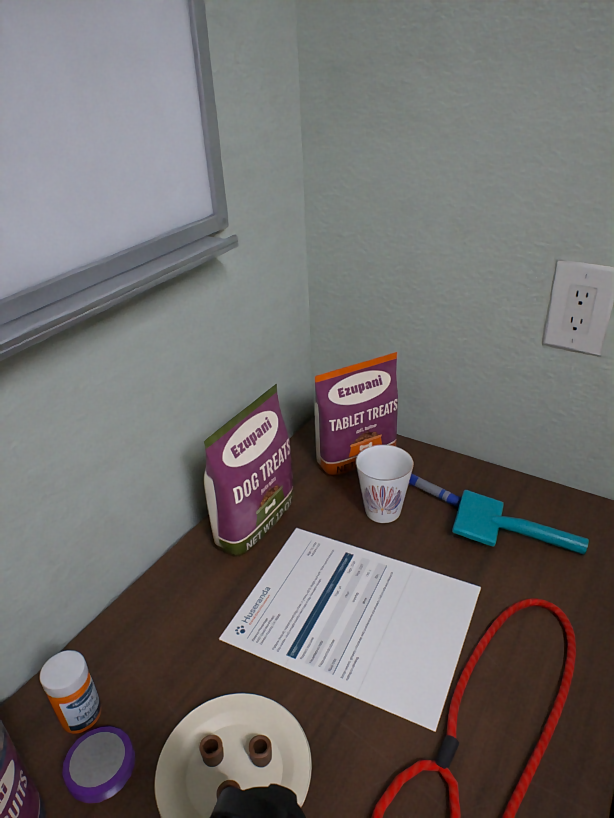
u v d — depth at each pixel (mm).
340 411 969
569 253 824
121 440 792
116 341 742
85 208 646
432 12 775
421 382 1055
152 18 656
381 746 651
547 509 944
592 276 817
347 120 903
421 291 971
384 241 964
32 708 705
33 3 545
